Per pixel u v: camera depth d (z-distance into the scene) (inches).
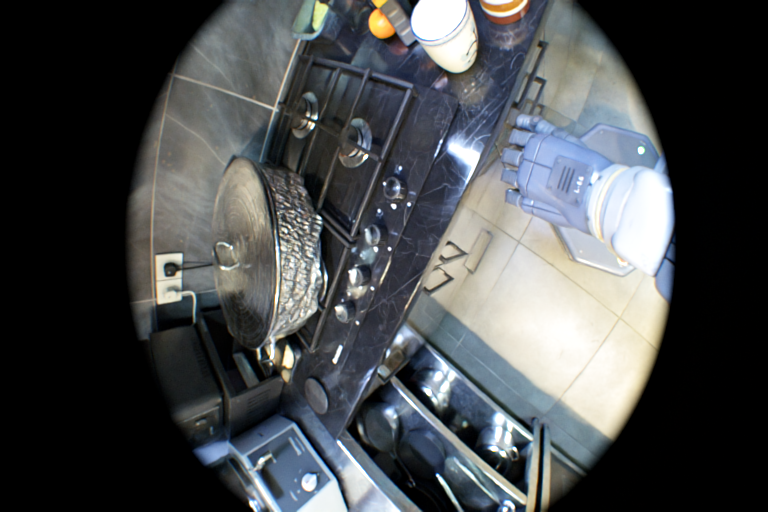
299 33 21.10
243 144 24.16
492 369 46.74
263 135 25.62
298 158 23.15
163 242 20.76
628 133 25.44
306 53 23.09
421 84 16.05
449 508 29.94
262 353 28.52
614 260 27.62
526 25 11.94
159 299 22.16
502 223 45.21
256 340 17.83
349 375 20.79
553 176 7.79
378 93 17.67
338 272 19.00
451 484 29.80
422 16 12.15
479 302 48.08
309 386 23.62
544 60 20.66
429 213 16.15
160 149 16.89
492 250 46.42
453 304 51.10
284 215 16.37
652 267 4.28
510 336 44.80
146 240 18.90
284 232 16.13
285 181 18.08
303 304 18.28
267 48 20.68
